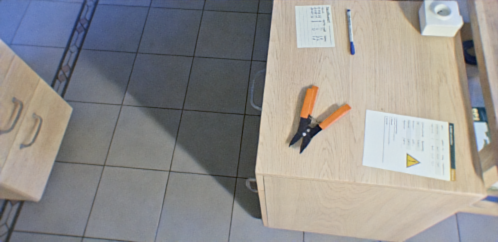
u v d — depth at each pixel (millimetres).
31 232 1748
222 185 1797
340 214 1299
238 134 1907
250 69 2073
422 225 1299
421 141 1020
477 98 1659
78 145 1920
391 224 1340
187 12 2263
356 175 987
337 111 1055
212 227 1716
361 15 1211
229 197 1771
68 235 1734
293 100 1090
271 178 1030
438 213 1144
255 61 2091
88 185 1827
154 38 2190
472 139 1017
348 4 1232
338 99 1085
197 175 1824
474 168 984
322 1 1243
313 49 1163
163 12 2271
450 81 1095
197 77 2063
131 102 2013
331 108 1073
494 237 1654
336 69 1128
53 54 2171
